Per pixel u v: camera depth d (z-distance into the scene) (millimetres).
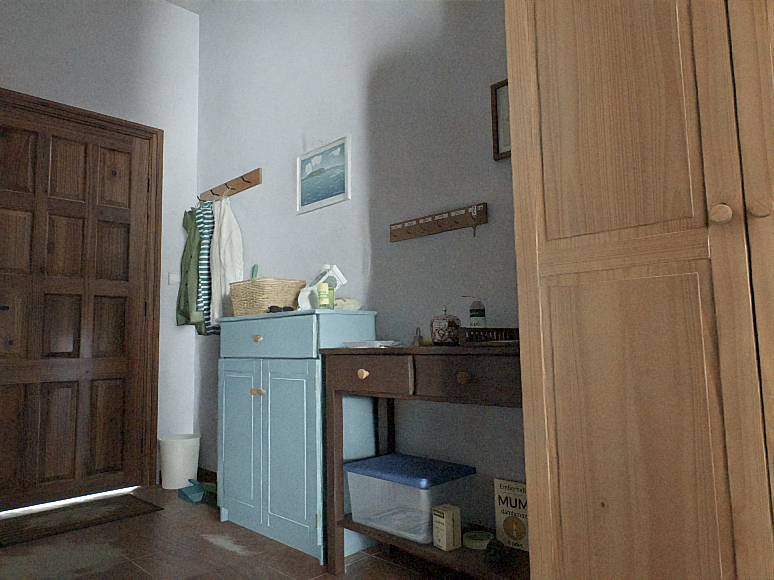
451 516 1662
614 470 1053
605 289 1086
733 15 951
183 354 3466
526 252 1215
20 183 2922
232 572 1975
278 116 2969
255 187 3097
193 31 3709
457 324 1705
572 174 1149
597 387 1086
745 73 933
